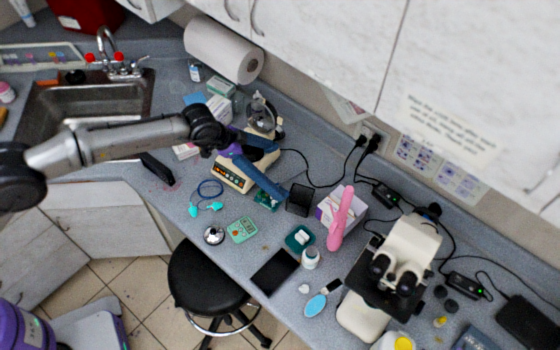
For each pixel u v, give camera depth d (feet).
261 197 4.636
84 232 6.210
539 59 1.746
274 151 4.662
